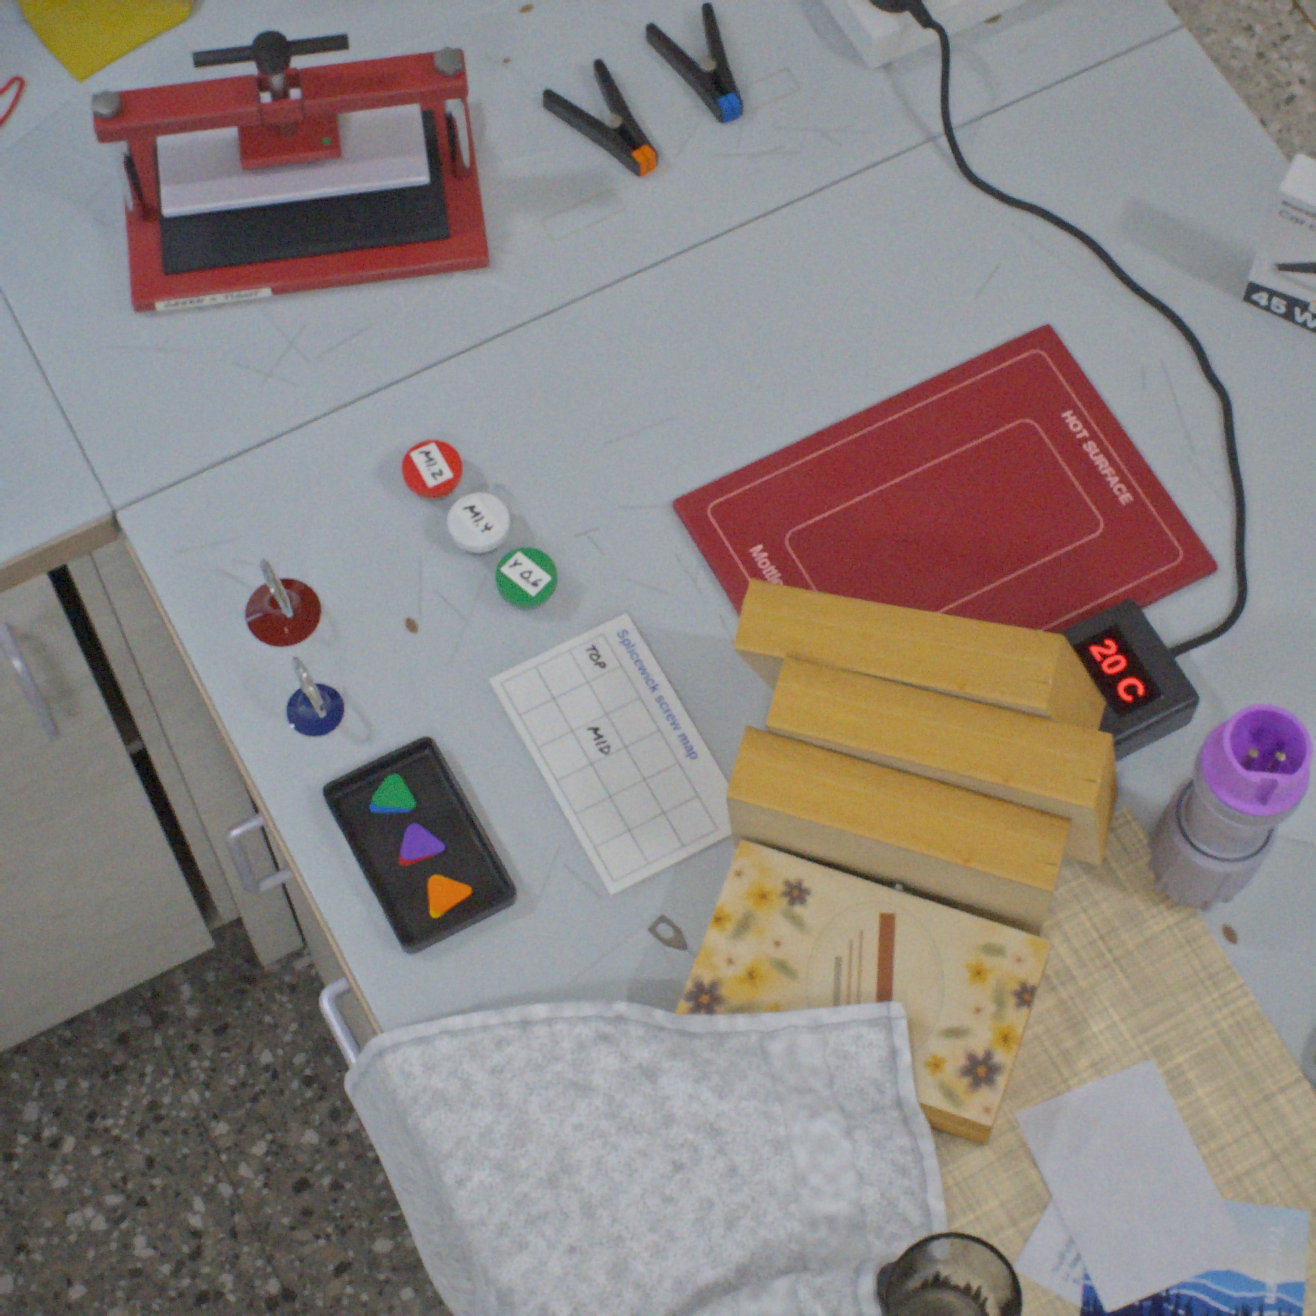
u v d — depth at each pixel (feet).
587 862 5.148
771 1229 4.833
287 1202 7.743
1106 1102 4.937
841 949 4.926
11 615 5.727
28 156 5.823
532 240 5.721
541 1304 4.775
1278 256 5.459
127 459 5.514
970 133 5.824
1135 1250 4.820
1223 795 4.686
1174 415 5.535
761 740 4.837
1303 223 5.333
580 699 5.276
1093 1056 4.974
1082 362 5.588
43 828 6.602
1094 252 5.688
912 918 4.947
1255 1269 4.806
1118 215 5.735
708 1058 4.898
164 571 5.409
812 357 5.598
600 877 5.127
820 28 5.942
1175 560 5.366
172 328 5.641
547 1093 4.917
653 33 5.883
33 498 5.479
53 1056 7.926
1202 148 5.804
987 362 5.555
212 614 5.369
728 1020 4.829
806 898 4.965
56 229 5.745
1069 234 5.716
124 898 7.158
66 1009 7.573
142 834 6.896
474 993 5.043
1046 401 5.516
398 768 5.216
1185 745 5.235
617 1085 4.922
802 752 4.826
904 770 4.811
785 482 5.445
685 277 5.680
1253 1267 4.807
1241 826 4.717
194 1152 7.805
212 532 5.444
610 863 5.136
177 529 5.447
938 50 5.915
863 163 5.794
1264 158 5.792
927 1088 4.816
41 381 5.592
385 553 5.421
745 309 5.647
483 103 5.867
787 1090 4.879
